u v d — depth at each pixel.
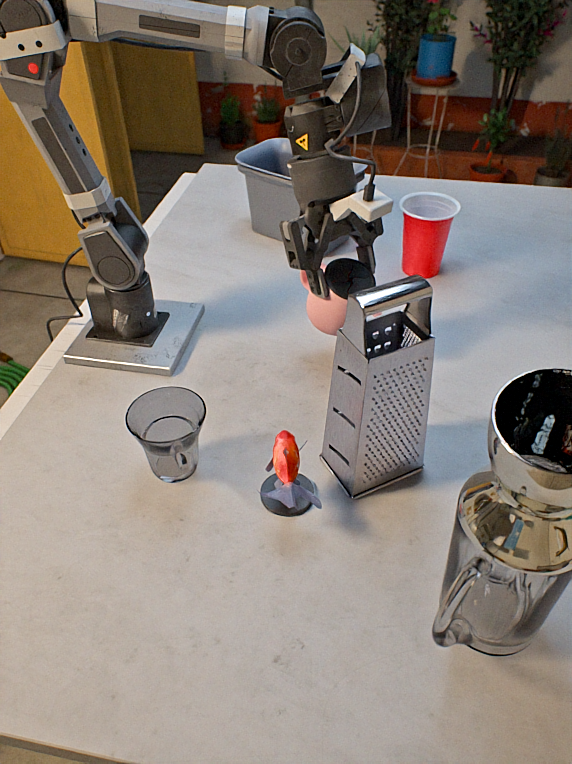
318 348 0.891
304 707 0.526
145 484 0.709
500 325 0.927
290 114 0.696
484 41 3.024
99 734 0.512
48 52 0.632
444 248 1.001
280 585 0.611
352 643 0.567
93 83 2.603
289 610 0.592
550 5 3.076
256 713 0.523
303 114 0.686
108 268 0.795
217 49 0.648
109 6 0.619
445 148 3.366
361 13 3.287
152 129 3.622
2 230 2.716
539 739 0.505
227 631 0.577
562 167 3.122
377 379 0.594
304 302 0.979
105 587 0.612
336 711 0.523
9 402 0.819
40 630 0.580
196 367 0.863
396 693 0.533
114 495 0.698
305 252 0.767
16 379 2.159
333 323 0.805
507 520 0.455
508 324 0.928
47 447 0.754
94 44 2.498
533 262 1.060
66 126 0.712
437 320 0.938
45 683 0.544
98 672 0.550
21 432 0.774
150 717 0.522
